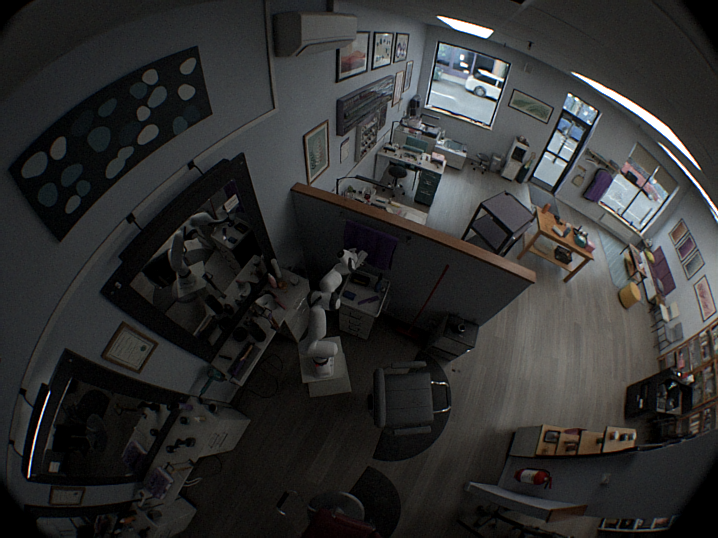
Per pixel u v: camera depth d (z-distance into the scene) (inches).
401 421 68.28
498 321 113.61
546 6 10.46
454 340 84.01
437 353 99.81
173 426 50.73
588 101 108.84
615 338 100.41
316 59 57.32
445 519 55.48
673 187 84.86
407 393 74.03
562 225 119.40
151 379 42.97
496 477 65.32
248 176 55.79
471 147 204.45
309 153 78.82
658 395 44.13
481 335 109.16
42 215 13.60
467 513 55.87
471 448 76.12
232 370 65.25
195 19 22.04
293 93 57.23
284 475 69.04
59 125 11.74
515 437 73.72
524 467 56.98
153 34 17.72
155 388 43.42
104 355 28.44
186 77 27.76
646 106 19.26
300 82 57.22
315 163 85.54
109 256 28.31
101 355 28.05
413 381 76.69
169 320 45.56
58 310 18.41
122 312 33.15
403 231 70.83
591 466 28.25
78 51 8.45
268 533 49.81
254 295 79.66
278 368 97.52
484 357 102.18
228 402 85.39
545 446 56.23
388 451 77.48
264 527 51.59
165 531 27.06
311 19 37.00
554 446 55.18
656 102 11.67
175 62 24.09
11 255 9.10
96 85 14.66
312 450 77.05
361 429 83.57
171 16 17.95
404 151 151.36
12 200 8.02
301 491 65.22
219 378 63.09
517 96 145.59
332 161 98.48
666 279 98.49
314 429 82.68
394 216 71.69
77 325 22.78
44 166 11.82
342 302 82.82
